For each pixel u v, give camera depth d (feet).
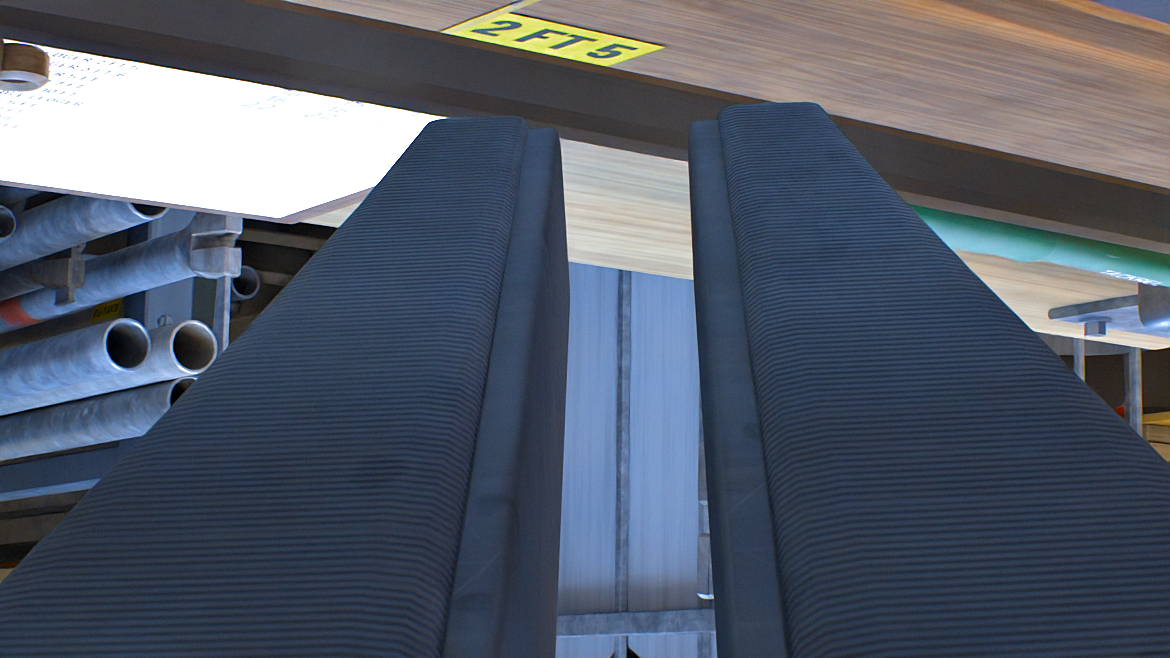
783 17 2.324
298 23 1.664
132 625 0.166
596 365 10.258
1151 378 18.295
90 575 0.174
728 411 0.204
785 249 0.239
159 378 7.194
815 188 0.259
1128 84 2.543
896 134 2.003
